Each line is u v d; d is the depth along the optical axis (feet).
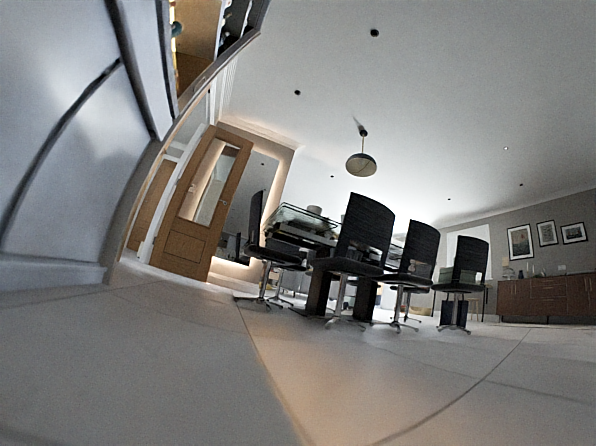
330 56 5.109
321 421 0.759
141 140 1.978
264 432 0.596
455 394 0.983
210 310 2.847
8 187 0.389
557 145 4.003
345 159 10.599
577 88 1.966
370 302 6.188
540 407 0.474
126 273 2.924
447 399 0.930
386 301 16.912
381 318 7.695
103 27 0.547
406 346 2.799
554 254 5.951
